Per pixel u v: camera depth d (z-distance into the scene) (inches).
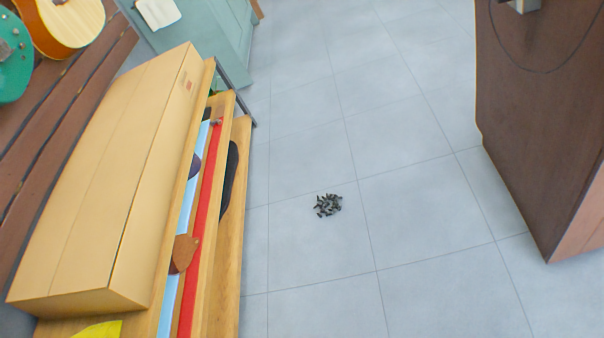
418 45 69.59
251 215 55.86
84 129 49.30
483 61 36.91
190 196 48.28
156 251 31.81
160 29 71.68
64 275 27.17
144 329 26.87
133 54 67.04
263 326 42.32
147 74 51.37
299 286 44.34
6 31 32.16
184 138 43.72
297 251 48.08
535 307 31.51
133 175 33.16
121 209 30.15
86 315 29.96
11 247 31.45
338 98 67.59
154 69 51.55
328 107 66.88
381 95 63.35
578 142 22.14
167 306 36.99
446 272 38.20
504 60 31.26
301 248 48.16
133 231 29.56
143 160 34.28
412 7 81.32
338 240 46.78
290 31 97.12
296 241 49.26
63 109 44.26
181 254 41.43
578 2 17.26
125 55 61.99
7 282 30.75
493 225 39.47
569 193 25.23
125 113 44.60
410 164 50.54
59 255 29.42
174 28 71.83
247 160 61.21
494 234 38.70
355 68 72.33
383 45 74.36
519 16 25.32
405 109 58.54
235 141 65.07
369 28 81.68
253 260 49.82
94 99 51.15
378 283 40.62
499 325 32.01
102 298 26.21
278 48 92.46
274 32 100.93
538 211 32.59
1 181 32.33
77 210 33.30
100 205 32.06
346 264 43.95
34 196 36.35
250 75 88.01
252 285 47.04
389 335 36.03
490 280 35.48
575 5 17.65
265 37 100.91
